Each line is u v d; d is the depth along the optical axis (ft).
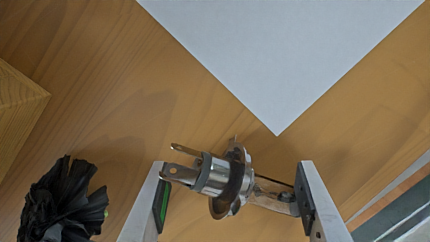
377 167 0.571
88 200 0.535
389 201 3.539
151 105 0.581
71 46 0.566
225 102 0.566
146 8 0.534
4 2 0.557
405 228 1.018
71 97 0.592
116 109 0.590
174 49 0.550
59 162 0.594
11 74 0.559
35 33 0.566
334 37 0.518
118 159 0.616
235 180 0.497
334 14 0.509
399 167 0.567
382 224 1.113
